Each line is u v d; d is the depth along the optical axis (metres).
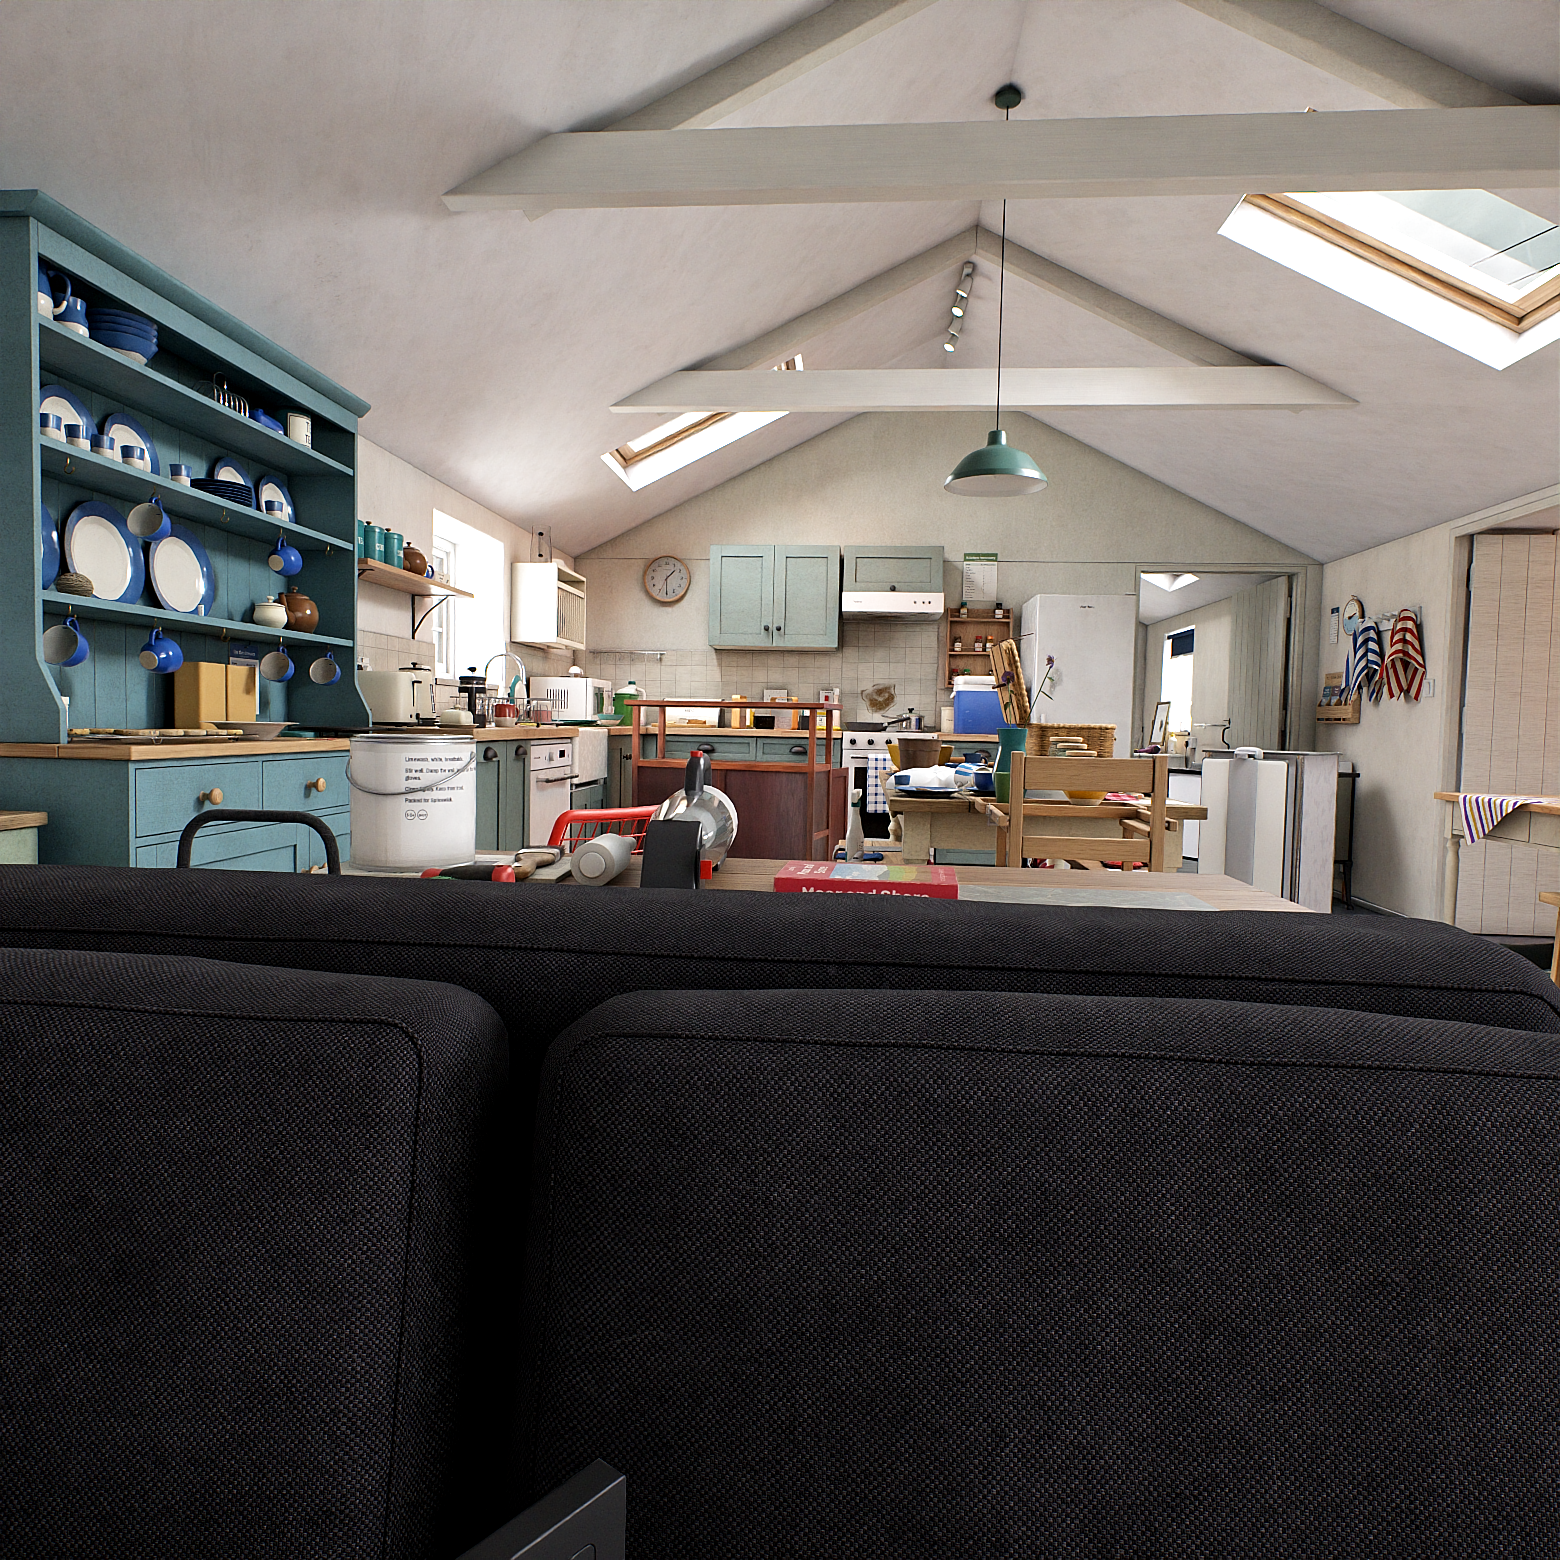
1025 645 6.381
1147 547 6.527
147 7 1.963
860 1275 0.458
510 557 5.618
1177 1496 0.435
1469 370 3.858
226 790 2.393
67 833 2.090
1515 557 4.960
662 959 0.616
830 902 0.670
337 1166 0.498
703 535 6.767
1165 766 2.309
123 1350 0.485
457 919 0.638
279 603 3.109
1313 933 0.615
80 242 2.167
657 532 6.792
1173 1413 0.442
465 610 5.548
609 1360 0.472
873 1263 0.459
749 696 6.782
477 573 5.532
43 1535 0.472
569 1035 0.520
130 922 0.649
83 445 2.227
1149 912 0.671
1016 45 3.412
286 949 0.635
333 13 2.154
